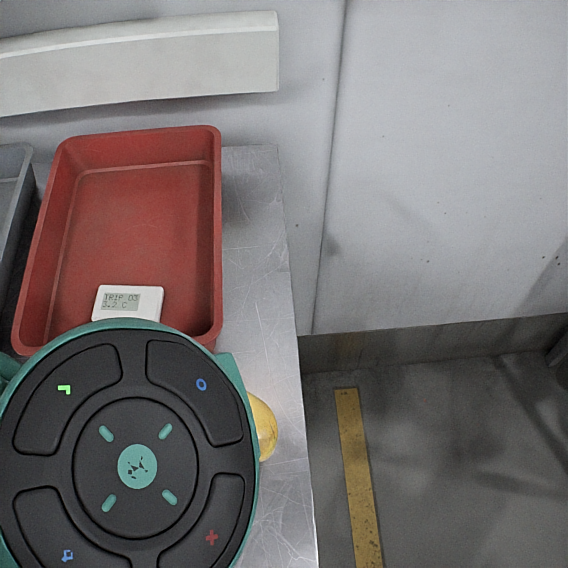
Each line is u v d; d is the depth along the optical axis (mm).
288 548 493
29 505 100
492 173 941
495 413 1520
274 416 530
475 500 1378
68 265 673
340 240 1071
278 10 654
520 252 1164
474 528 1336
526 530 1326
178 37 621
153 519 112
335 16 667
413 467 1433
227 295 655
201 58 649
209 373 139
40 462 105
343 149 868
